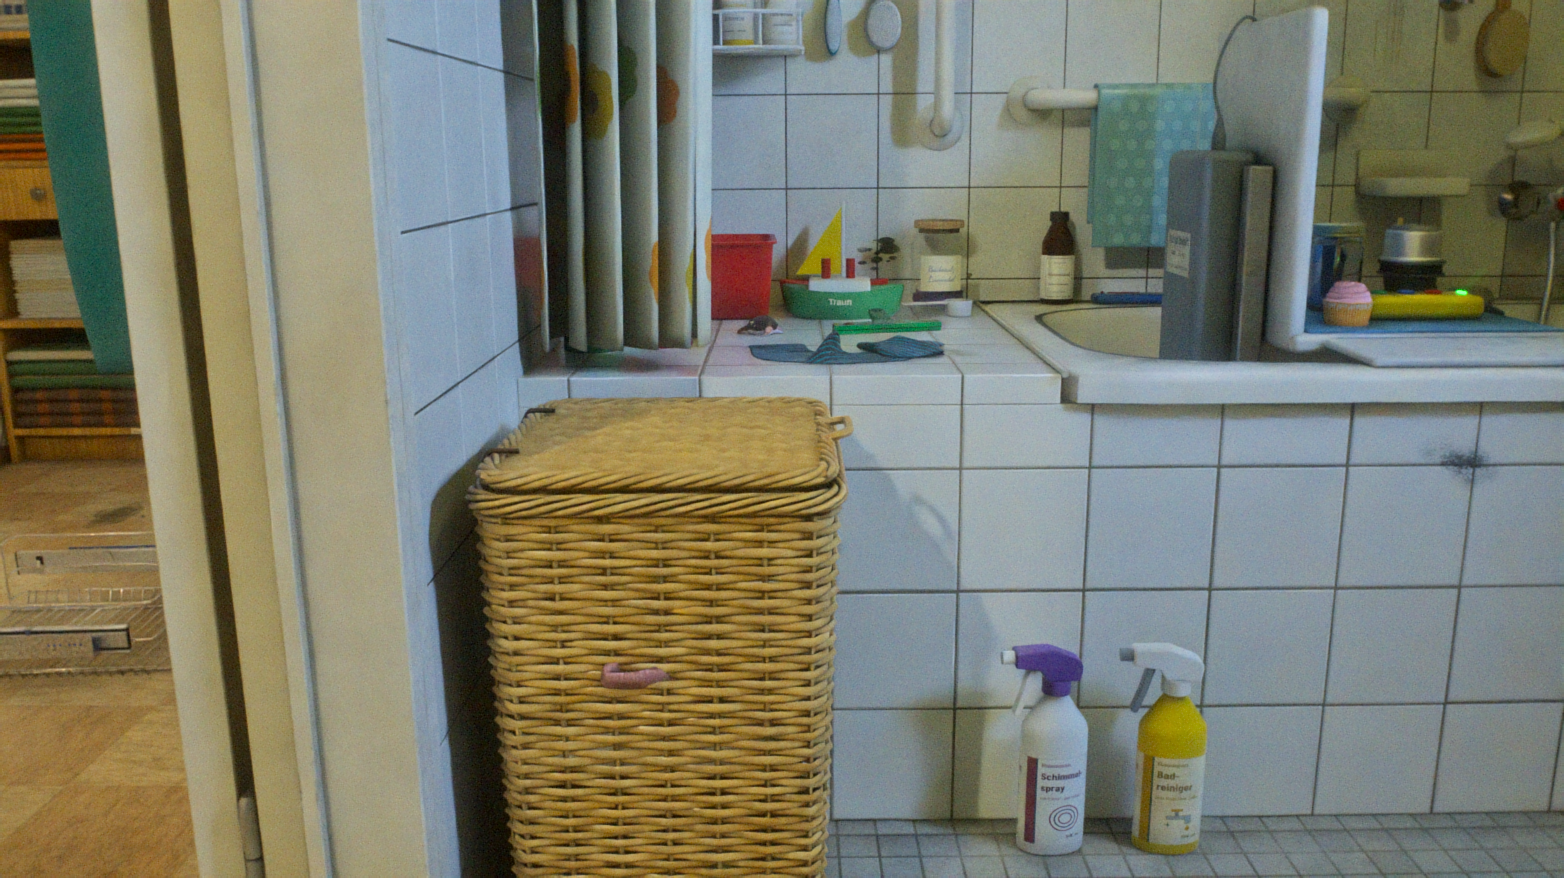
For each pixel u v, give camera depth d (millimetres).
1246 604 1497
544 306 1426
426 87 1083
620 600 1085
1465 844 1488
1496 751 1538
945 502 1470
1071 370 1454
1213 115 1957
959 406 1445
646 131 1377
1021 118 2034
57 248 3356
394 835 1028
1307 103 1526
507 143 1399
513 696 1105
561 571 1072
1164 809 1462
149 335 943
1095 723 1532
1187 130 1962
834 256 2034
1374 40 2010
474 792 1230
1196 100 1951
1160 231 1997
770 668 1093
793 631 1089
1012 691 1523
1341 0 1996
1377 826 1532
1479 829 1520
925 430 1451
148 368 948
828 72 2027
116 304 1173
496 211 1351
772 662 1166
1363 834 1515
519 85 1464
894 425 1450
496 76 1348
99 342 1190
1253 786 1550
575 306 1434
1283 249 1591
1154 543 1480
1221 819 1556
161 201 923
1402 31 2006
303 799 1008
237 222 917
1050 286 2039
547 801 1134
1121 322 2016
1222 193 1638
